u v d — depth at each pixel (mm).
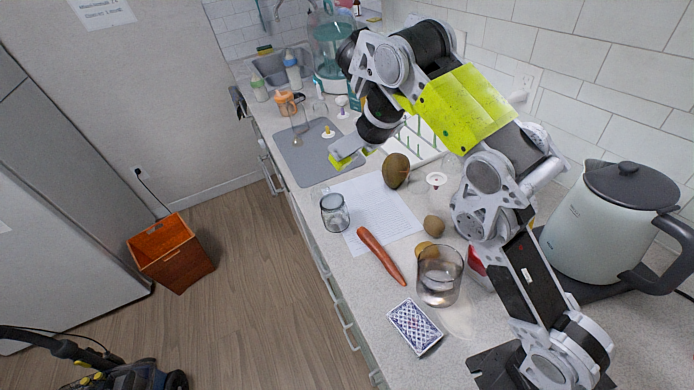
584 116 619
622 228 437
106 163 1819
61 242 1313
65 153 1480
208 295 1685
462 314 535
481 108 289
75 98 1612
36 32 1412
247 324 1530
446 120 292
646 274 526
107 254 1462
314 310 1540
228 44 1762
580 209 472
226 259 1857
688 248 387
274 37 1846
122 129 1789
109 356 1215
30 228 1227
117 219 1676
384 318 549
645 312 501
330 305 1548
